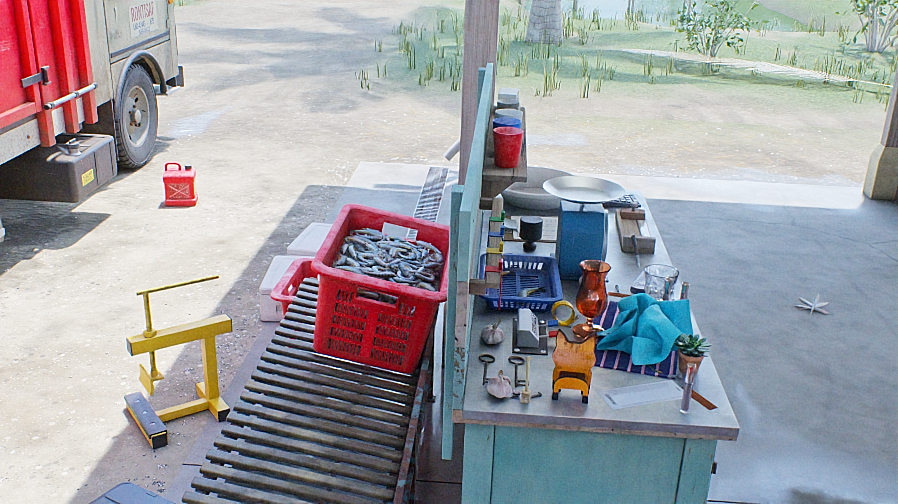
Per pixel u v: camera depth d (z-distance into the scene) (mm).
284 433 2410
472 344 2154
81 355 3686
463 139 3363
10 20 4212
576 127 7608
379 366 2801
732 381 3671
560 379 1909
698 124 7862
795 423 3390
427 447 3162
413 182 6021
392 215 3166
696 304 4358
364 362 2798
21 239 4839
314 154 6568
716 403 1940
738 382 3665
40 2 4479
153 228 5059
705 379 2035
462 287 1769
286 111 7787
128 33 5718
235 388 3487
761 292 4519
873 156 6008
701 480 1954
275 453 2311
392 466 2373
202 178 5944
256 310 4124
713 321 4188
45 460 3015
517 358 2091
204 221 5192
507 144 2462
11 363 3606
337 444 2412
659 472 1959
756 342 4004
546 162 6581
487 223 2946
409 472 2767
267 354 2740
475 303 2369
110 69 5498
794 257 4982
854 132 7784
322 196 5684
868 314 4319
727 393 3580
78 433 3168
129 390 3446
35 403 3339
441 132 7293
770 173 6514
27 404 3331
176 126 7182
